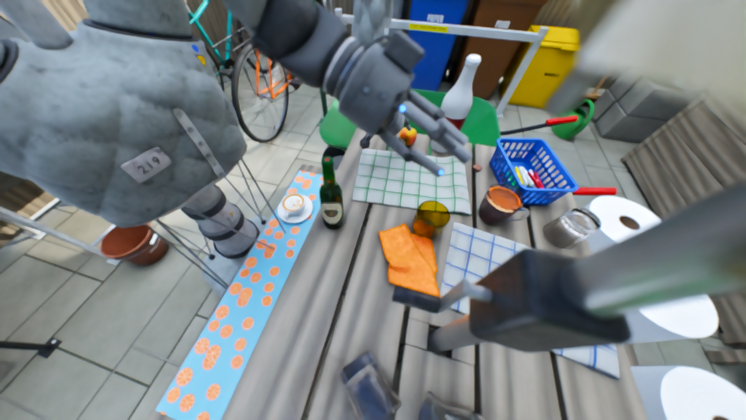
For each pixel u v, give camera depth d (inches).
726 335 42.42
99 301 46.94
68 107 12.75
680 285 4.28
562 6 78.69
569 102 4.33
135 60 14.81
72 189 14.51
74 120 12.90
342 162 29.73
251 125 81.74
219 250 35.29
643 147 65.46
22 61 12.30
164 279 49.58
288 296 19.98
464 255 21.89
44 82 12.59
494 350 17.65
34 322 44.67
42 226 42.73
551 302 6.27
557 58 74.54
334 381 16.54
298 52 9.54
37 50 13.28
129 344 42.52
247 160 71.28
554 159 25.56
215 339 27.96
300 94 94.08
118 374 39.91
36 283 49.08
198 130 18.04
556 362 17.33
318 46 9.34
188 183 19.41
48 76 12.80
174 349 42.08
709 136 51.54
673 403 16.92
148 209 17.93
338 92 10.04
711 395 17.20
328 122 45.95
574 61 73.98
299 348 17.72
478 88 87.76
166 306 46.40
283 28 8.89
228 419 15.35
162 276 49.97
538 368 16.99
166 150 17.02
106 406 37.45
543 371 16.89
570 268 6.38
